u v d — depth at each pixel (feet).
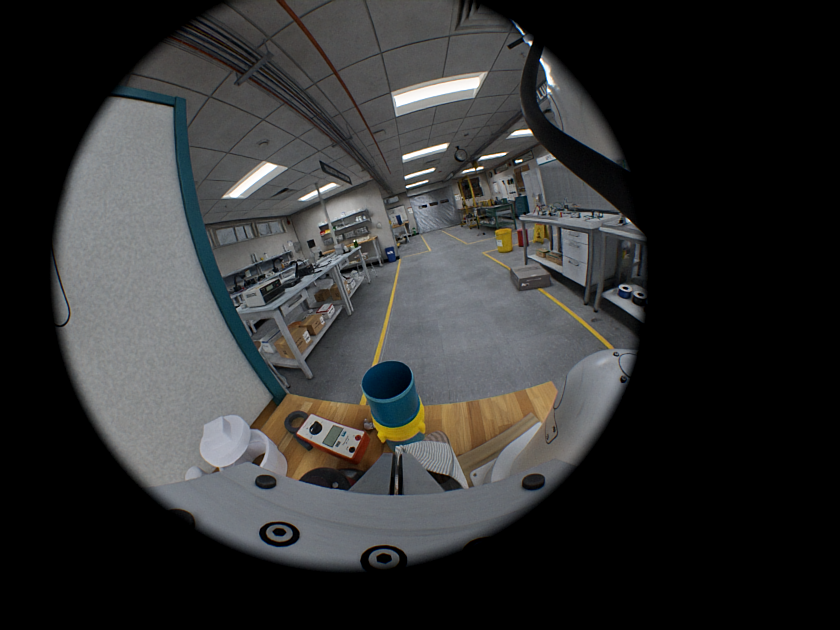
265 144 5.321
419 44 2.183
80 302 0.303
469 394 3.020
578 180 2.947
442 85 4.049
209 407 0.888
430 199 29.724
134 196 0.656
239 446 0.591
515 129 7.368
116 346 0.465
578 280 3.146
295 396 1.500
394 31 1.814
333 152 8.316
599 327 1.947
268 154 6.283
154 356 0.677
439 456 0.238
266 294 5.026
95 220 0.405
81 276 0.324
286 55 2.102
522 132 7.850
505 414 0.676
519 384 2.516
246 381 1.268
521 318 4.241
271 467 0.648
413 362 4.776
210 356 1.057
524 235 6.364
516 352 3.310
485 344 4.157
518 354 3.220
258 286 5.346
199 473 0.411
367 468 0.708
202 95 2.129
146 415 0.471
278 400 1.458
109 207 0.490
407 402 0.629
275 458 0.720
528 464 0.188
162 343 0.755
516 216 19.443
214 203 8.314
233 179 6.946
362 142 8.042
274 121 4.390
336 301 10.220
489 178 23.918
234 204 9.971
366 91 4.109
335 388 4.728
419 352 5.085
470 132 8.273
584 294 3.146
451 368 3.979
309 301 14.086
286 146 6.234
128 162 0.564
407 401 0.628
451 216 29.339
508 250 9.424
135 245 0.682
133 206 0.657
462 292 7.463
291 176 9.633
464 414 0.834
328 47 2.158
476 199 26.827
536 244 8.607
